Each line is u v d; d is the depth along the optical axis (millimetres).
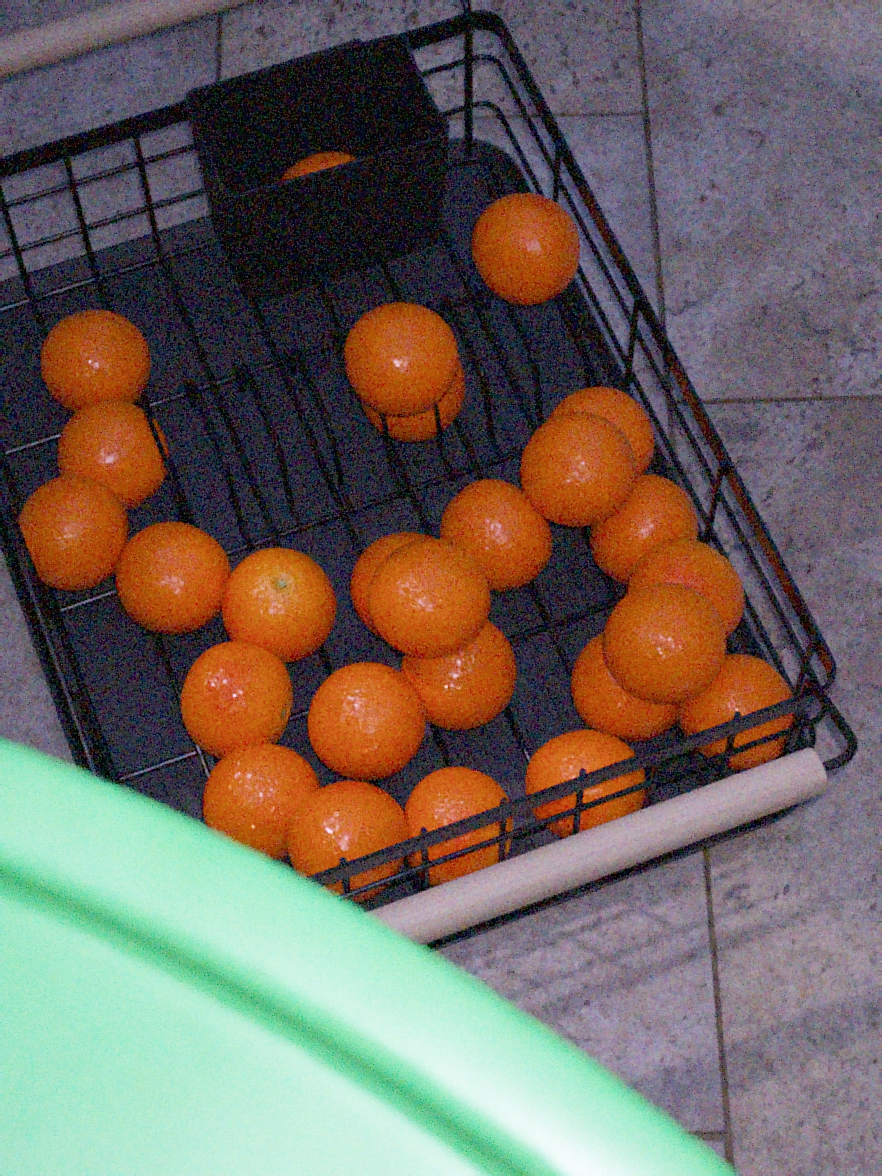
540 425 1292
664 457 1290
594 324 1332
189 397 1302
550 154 1407
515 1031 249
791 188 1393
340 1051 253
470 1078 247
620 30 1450
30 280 1353
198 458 1308
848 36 1447
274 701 1166
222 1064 258
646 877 1193
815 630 1101
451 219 1382
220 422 1319
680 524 1215
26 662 1254
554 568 1274
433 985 252
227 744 1163
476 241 1249
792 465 1305
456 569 1139
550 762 1145
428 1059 248
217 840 260
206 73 1439
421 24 1454
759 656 1236
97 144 1252
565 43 1446
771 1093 1142
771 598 1153
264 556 1200
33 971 263
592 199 1218
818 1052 1151
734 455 1309
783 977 1169
